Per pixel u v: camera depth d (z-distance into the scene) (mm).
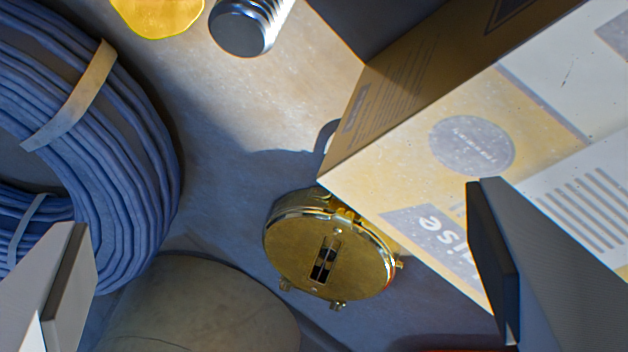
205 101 458
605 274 135
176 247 552
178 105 467
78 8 443
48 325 150
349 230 465
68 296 160
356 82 418
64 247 169
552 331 124
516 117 326
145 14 425
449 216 372
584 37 295
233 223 518
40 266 163
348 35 401
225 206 510
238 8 321
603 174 331
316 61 417
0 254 537
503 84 318
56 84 431
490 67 315
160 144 466
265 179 484
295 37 411
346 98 426
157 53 446
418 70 359
